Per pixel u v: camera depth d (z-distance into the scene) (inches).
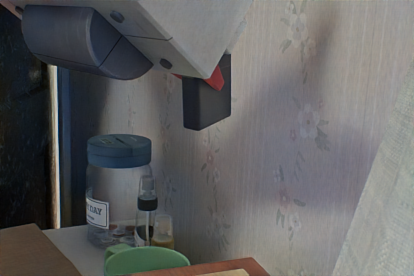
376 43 16.02
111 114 44.04
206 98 11.68
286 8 20.21
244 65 23.39
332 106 18.08
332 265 18.59
